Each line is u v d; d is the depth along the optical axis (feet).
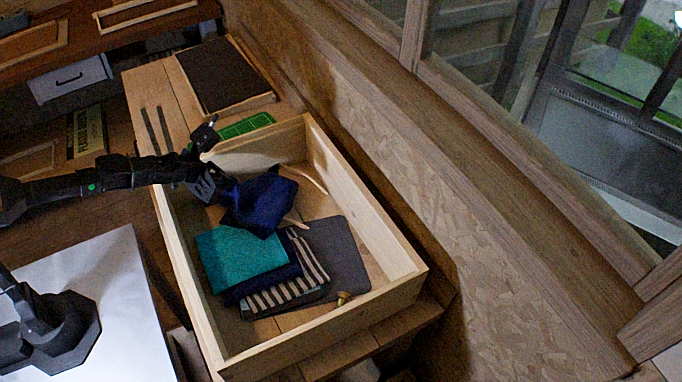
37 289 2.950
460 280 2.494
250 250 2.902
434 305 2.744
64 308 2.578
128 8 5.618
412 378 3.462
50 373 2.491
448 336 2.912
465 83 2.531
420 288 2.581
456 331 2.769
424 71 2.465
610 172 3.999
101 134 6.628
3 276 2.038
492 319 2.295
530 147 1.962
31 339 2.412
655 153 4.218
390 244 2.638
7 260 6.116
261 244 2.941
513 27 6.767
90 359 2.610
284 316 2.705
